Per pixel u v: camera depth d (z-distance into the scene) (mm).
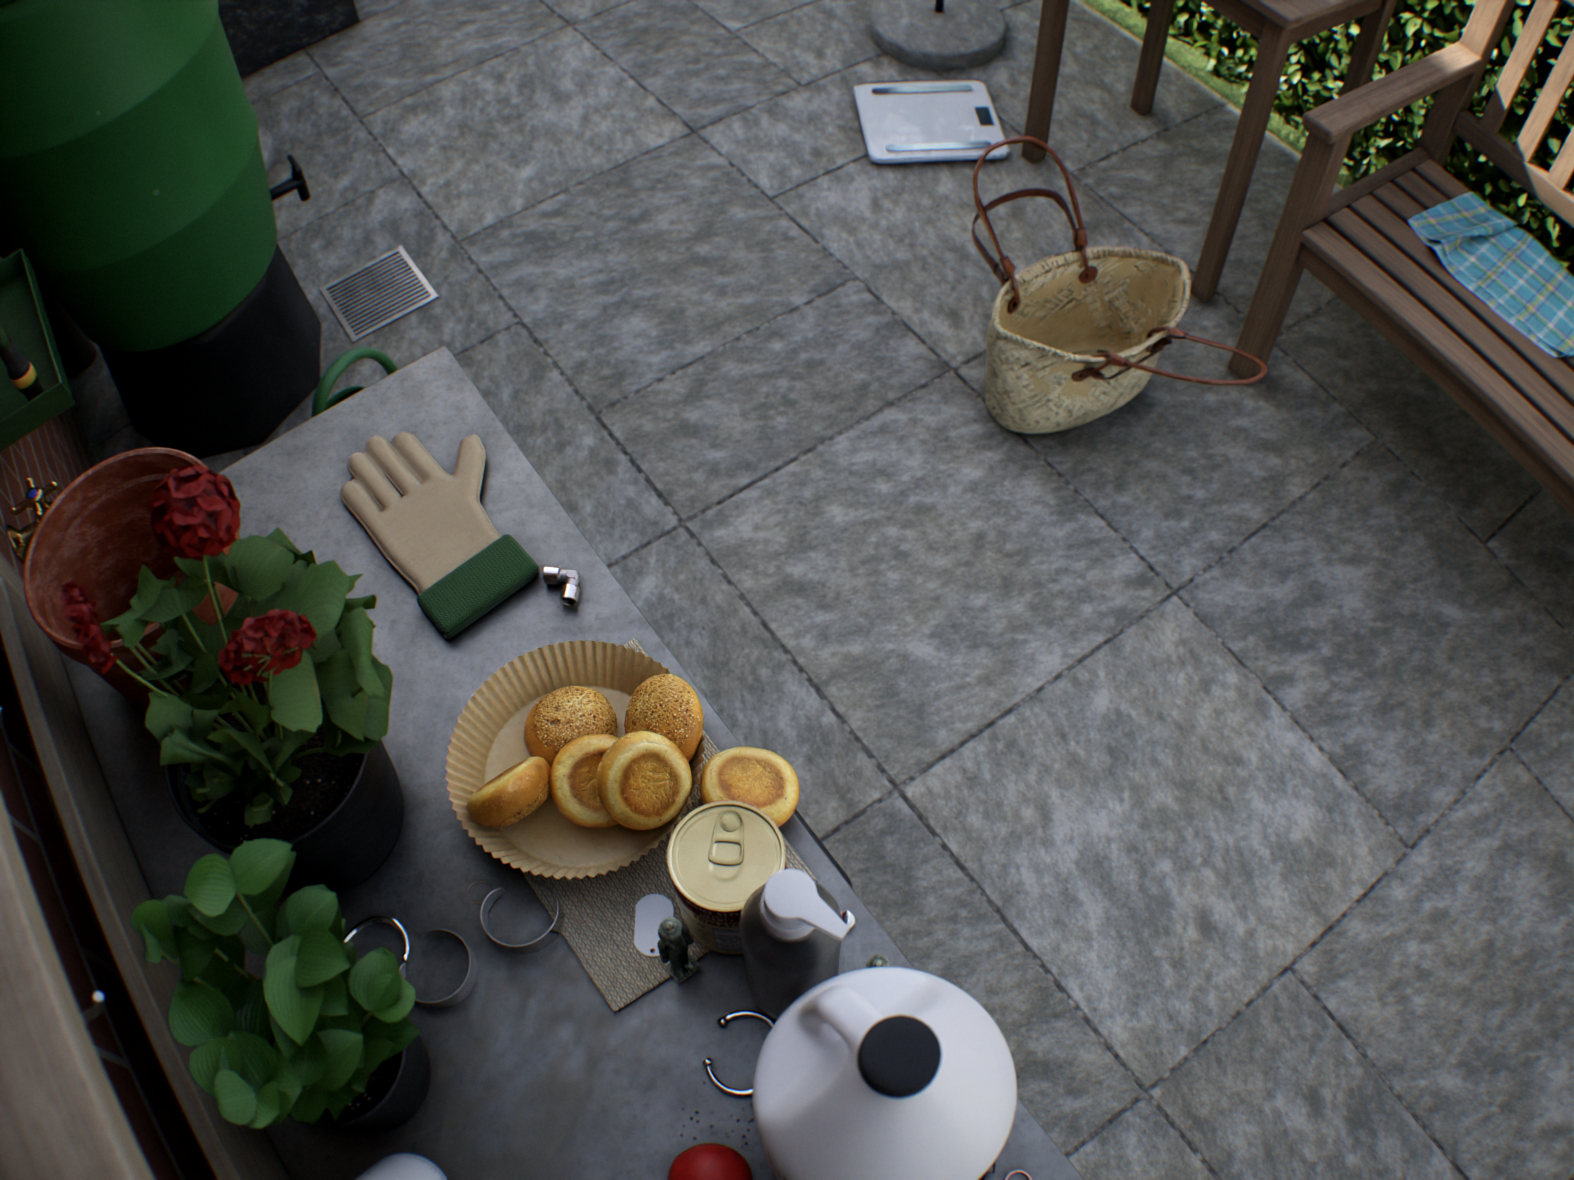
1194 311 2431
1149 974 1749
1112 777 1916
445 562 1099
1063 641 2044
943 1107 627
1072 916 1801
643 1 3055
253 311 2138
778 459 2247
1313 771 1907
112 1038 825
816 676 2020
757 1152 848
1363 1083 1634
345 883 939
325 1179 831
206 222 1864
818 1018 654
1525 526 2149
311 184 2709
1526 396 1783
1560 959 1706
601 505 2203
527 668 1027
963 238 2541
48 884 884
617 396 2332
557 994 913
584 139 2742
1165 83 2848
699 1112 864
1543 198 1952
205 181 1815
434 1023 899
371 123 2822
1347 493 2192
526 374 2367
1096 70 2870
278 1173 813
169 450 989
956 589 2100
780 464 2242
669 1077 879
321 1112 725
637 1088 874
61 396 1407
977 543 2146
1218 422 2280
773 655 2042
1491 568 2100
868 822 1889
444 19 3059
